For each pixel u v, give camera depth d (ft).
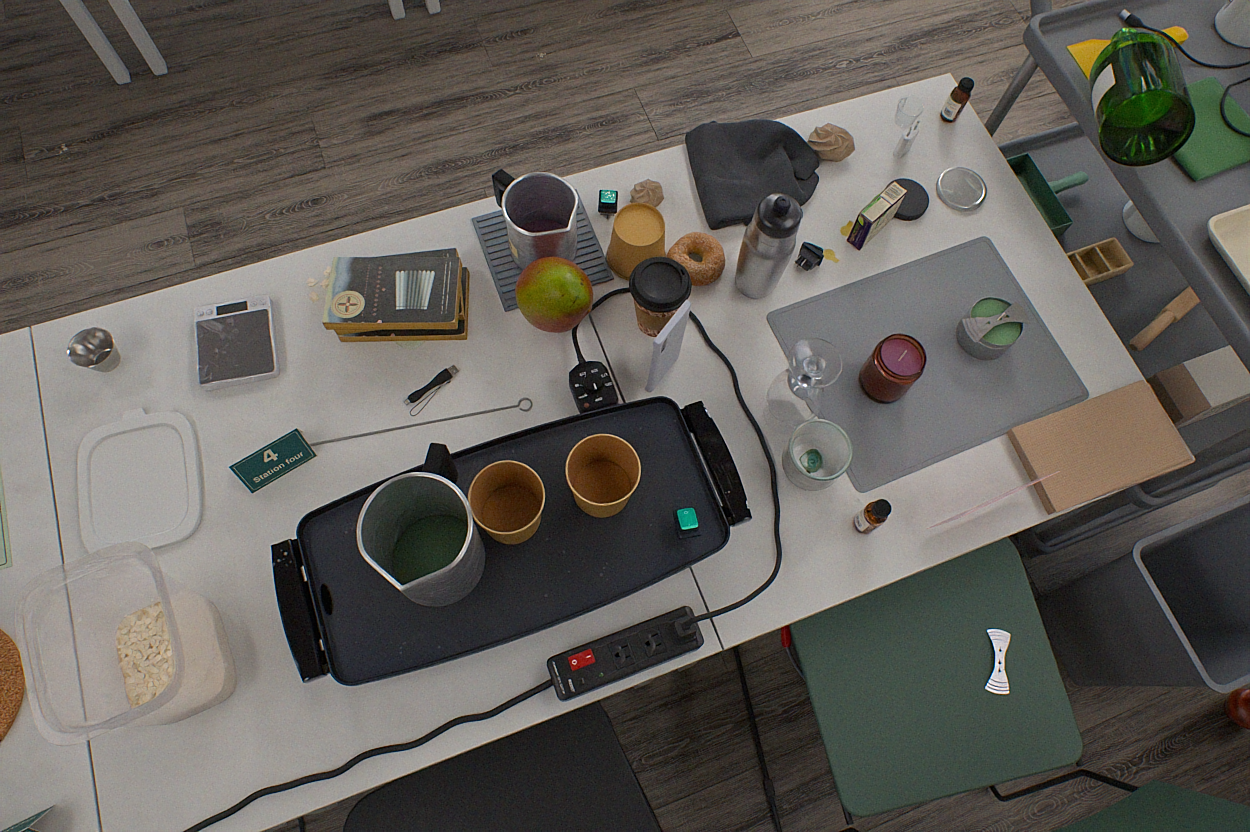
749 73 7.875
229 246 6.879
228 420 3.798
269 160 7.209
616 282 4.177
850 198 4.448
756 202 4.309
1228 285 3.879
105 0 7.751
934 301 4.241
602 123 7.558
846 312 4.187
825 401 4.002
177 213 6.965
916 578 4.686
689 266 4.131
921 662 4.519
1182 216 4.009
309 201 7.081
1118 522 5.787
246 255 6.857
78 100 7.323
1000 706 4.458
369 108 7.471
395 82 7.594
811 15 8.196
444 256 4.021
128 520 3.591
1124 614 5.124
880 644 4.541
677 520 3.457
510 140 7.430
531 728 4.283
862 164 4.536
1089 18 4.455
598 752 4.260
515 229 3.808
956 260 4.340
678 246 4.189
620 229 3.993
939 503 3.854
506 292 4.104
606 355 4.036
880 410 4.002
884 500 3.565
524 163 7.348
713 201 4.277
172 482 3.663
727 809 5.557
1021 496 3.890
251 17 7.778
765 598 3.649
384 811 4.103
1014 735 4.408
